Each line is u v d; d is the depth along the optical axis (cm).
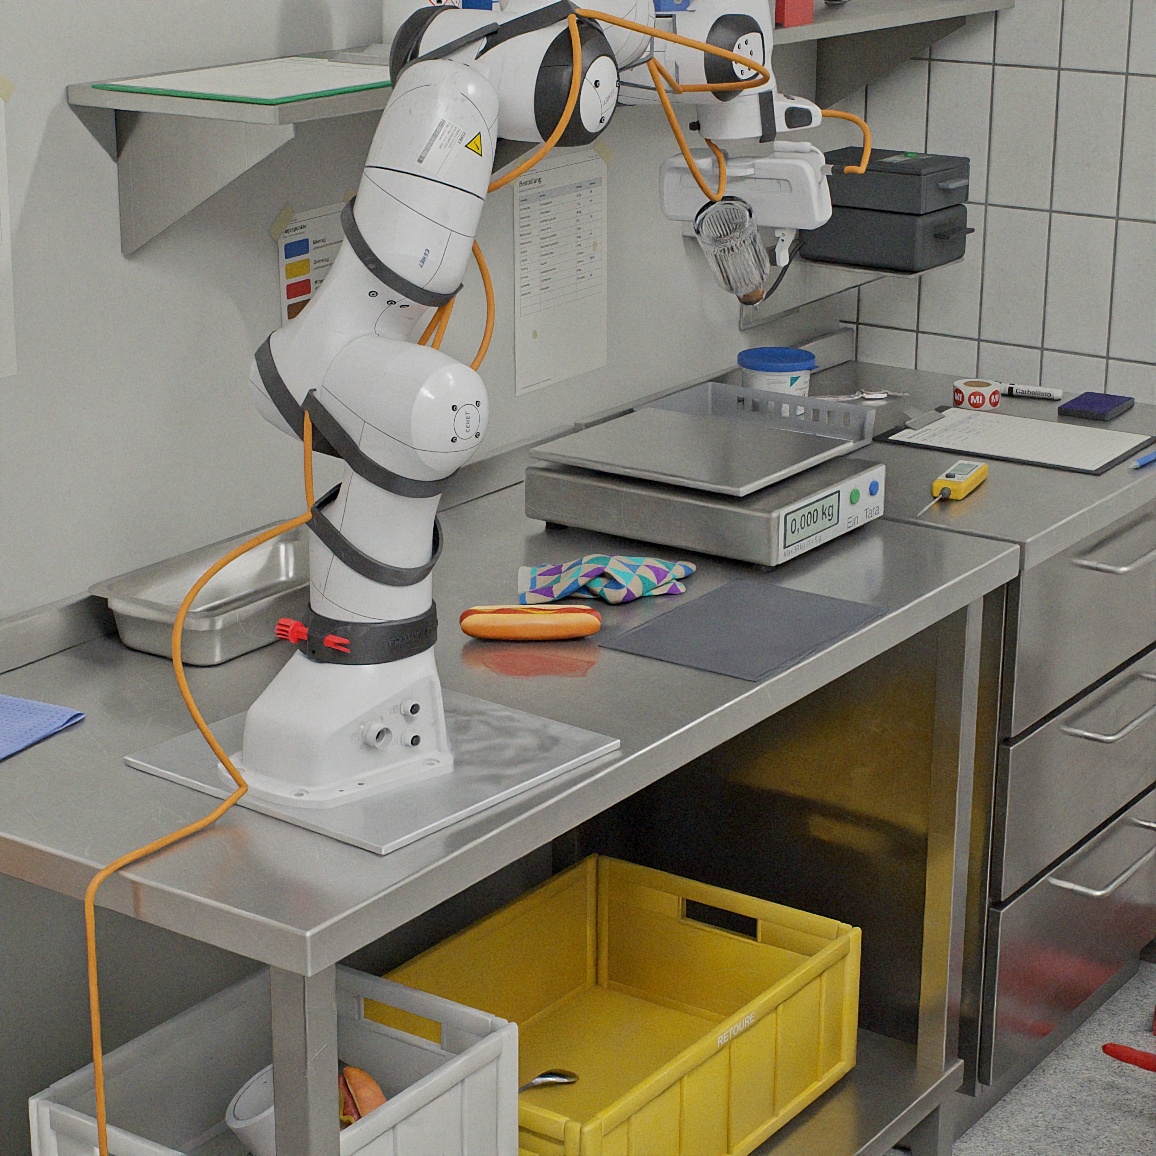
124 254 266.5
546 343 333.4
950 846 310.4
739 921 344.3
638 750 238.3
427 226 220.6
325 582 227.1
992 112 375.7
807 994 305.4
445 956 308.3
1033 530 308.2
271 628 265.1
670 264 355.3
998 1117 348.8
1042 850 328.1
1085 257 372.9
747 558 290.4
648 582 281.3
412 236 220.4
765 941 321.1
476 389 218.7
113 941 284.0
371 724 225.6
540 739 238.5
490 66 227.2
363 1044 273.4
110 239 264.5
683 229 355.8
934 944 315.2
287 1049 209.5
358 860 213.9
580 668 260.0
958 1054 329.4
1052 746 324.7
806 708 329.6
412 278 221.7
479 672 258.6
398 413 216.4
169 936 291.8
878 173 355.9
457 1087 254.8
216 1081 268.1
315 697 225.4
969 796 310.7
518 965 322.5
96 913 280.9
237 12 274.2
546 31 227.7
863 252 360.1
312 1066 209.1
